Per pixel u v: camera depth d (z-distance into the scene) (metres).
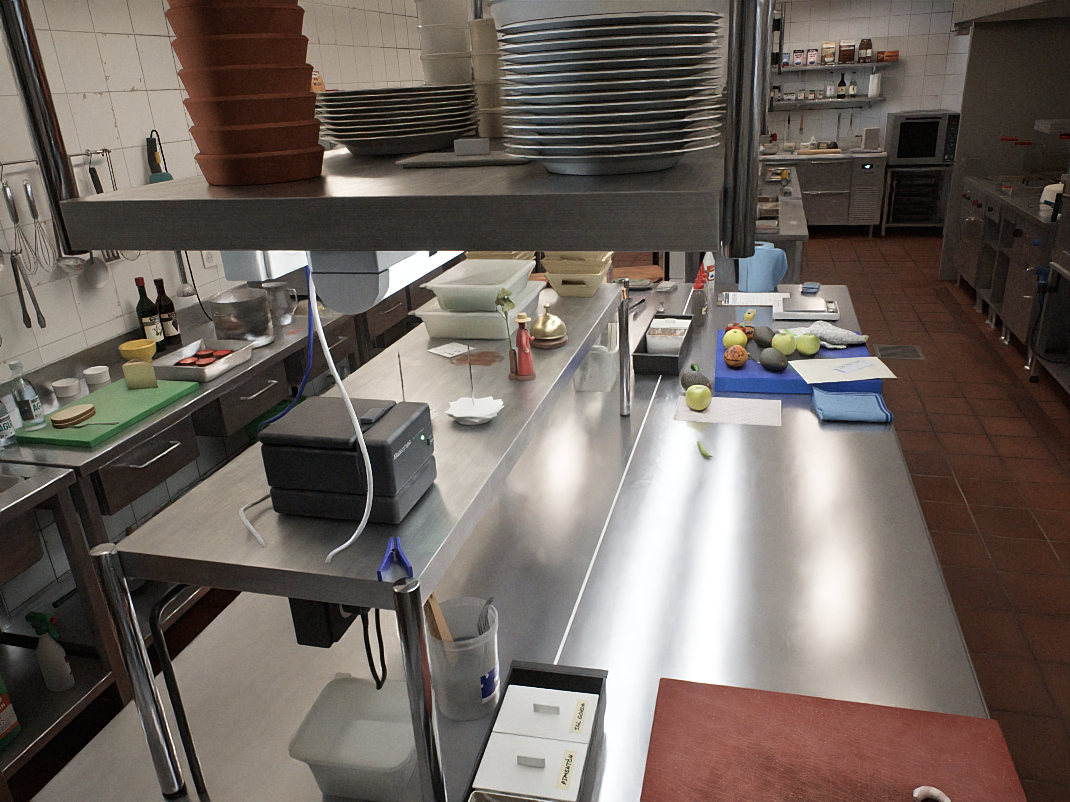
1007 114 6.410
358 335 3.862
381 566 0.968
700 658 1.424
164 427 2.564
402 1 5.367
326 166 0.927
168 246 0.718
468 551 1.788
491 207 0.628
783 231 4.821
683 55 0.670
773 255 3.668
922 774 1.114
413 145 1.035
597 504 1.956
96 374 2.881
